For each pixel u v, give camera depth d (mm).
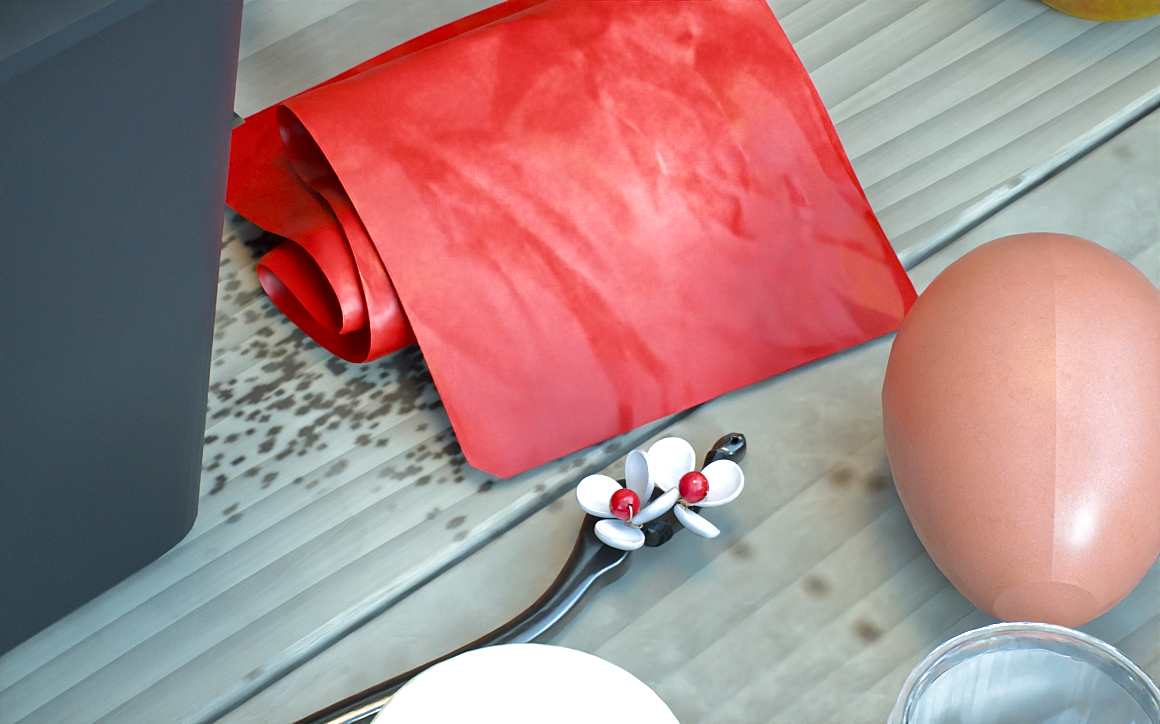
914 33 704
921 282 656
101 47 479
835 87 692
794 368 641
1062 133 685
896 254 661
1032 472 561
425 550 609
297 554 608
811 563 609
